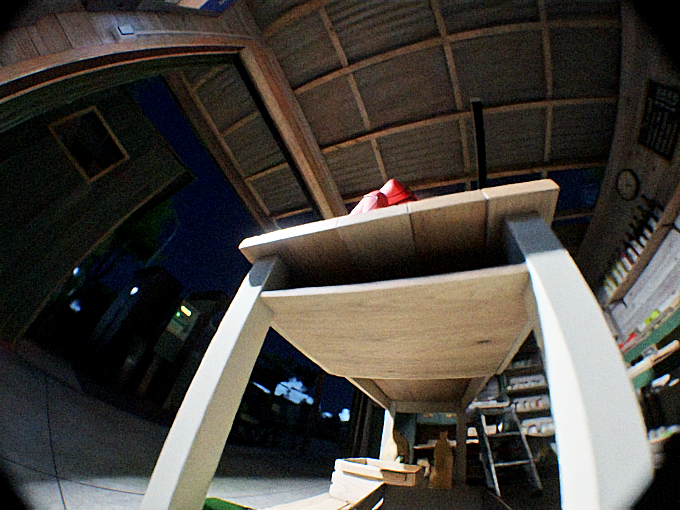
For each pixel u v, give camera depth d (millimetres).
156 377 2630
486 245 381
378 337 464
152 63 689
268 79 1356
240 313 420
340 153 2195
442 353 472
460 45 1193
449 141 1789
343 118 1929
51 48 247
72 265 1073
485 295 300
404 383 1135
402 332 428
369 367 630
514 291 280
